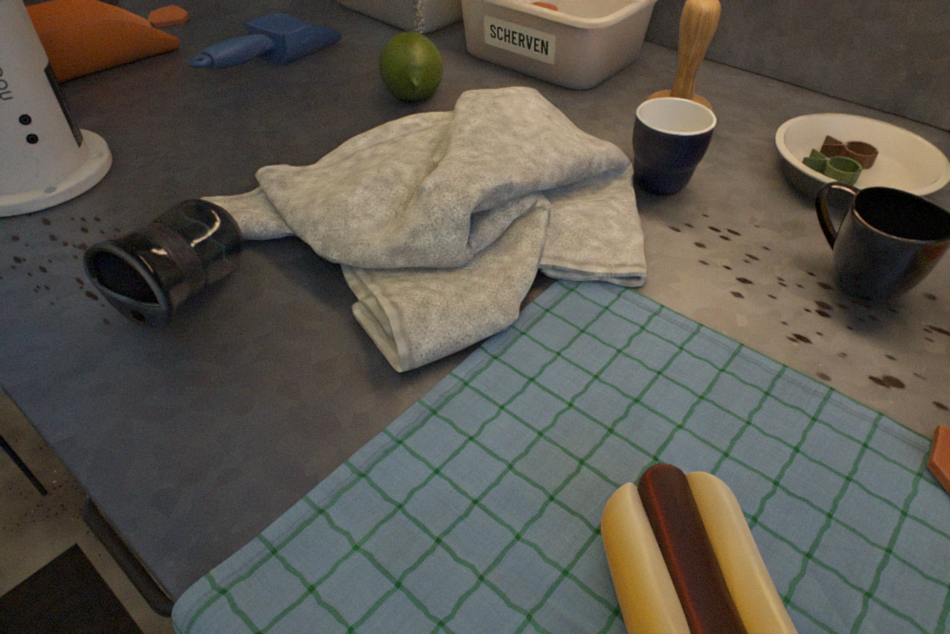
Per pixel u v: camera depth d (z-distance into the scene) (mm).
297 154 575
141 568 449
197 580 299
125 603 1176
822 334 419
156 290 378
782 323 426
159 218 409
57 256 469
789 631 244
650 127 490
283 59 700
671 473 284
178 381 385
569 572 303
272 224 472
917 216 433
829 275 462
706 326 422
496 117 479
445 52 742
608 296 442
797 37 660
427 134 509
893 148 566
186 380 386
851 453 351
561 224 467
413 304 393
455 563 305
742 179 552
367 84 679
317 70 703
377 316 398
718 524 275
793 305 439
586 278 448
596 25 611
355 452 349
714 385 386
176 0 857
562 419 367
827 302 441
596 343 410
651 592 254
